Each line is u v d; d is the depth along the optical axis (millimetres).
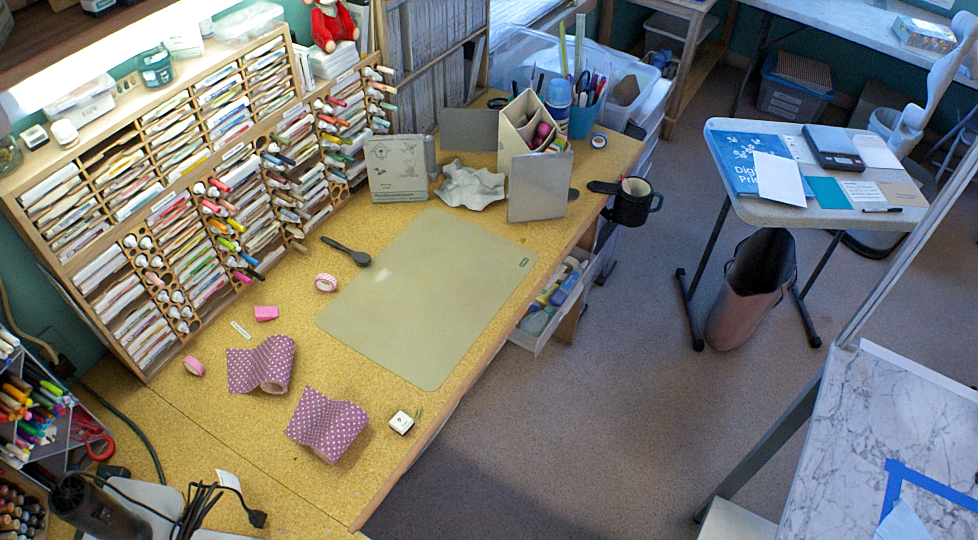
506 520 1611
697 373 1977
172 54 866
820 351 2054
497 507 1637
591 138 1534
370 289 1195
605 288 2219
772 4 2447
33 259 837
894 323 2157
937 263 2405
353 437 946
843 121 3164
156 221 899
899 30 2340
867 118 2907
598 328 2092
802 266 2347
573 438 1799
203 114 906
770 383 1956
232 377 1034
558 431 1813
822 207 1508
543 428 1818
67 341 952
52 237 738
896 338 2106
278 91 1027
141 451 917
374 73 1220
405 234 1305
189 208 960
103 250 821
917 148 3044
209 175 961
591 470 1727
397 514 1604
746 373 1982
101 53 606
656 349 2040
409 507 1621
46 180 693
